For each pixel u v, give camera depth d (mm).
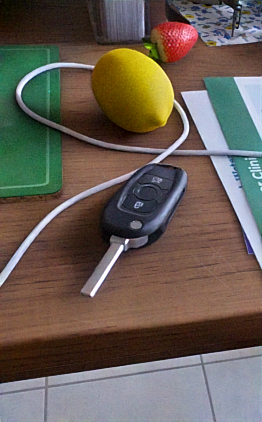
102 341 249
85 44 465
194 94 411
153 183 307
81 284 262
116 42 466
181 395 1010
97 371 1032
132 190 299
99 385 1010
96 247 282
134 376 1031
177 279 270
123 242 272
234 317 259
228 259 284
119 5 444
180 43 430
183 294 263
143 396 1001
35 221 293
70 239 285
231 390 1027
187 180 333
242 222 305
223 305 260
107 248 282
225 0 542
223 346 359
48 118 360
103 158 342
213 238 295
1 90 382
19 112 362
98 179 325
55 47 442
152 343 260
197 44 486
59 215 298
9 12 501
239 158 350
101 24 490
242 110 398
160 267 275
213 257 284
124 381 1021
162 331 254
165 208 289
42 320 244
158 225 281
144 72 332
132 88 329
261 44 499
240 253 288
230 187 328
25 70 407
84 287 250
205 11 546
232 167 344
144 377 1031
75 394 992
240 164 345
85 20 503
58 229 290
